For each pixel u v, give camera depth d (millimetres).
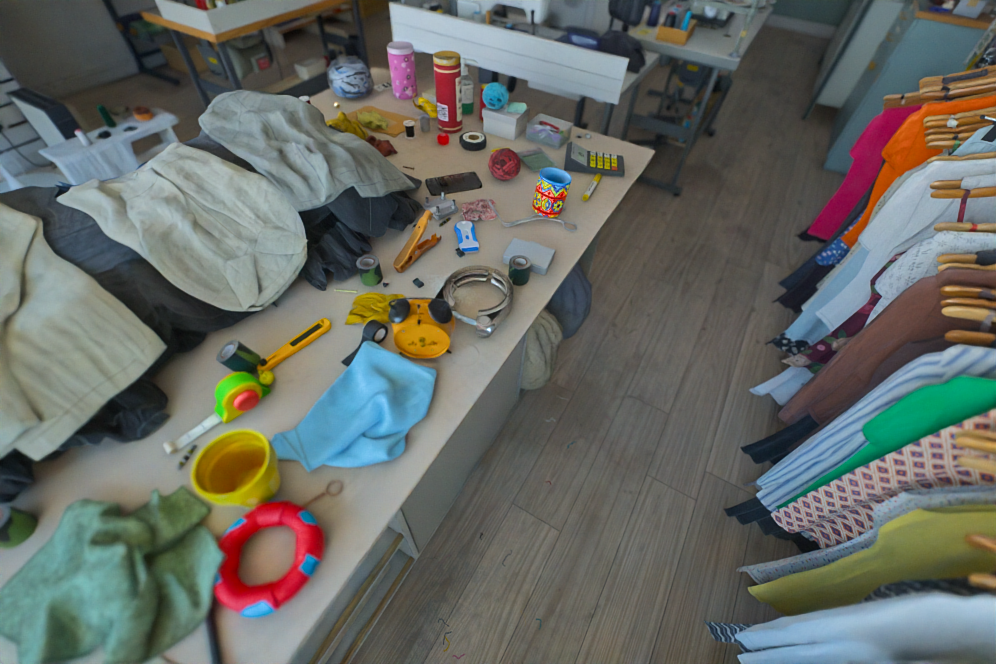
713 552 1444
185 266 815
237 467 683
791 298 2013
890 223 1193
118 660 522
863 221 1553
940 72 2476
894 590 650
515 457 1623
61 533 625
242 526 625
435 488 1184
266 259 887
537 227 1145
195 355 847
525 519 1485
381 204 1005
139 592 555
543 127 1420
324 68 2945
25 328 645
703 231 2543
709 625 1129
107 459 712
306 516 639
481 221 1151
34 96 2349
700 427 1734
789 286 2080
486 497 1526
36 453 623
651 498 1548
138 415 732
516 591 1349
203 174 886
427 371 822
